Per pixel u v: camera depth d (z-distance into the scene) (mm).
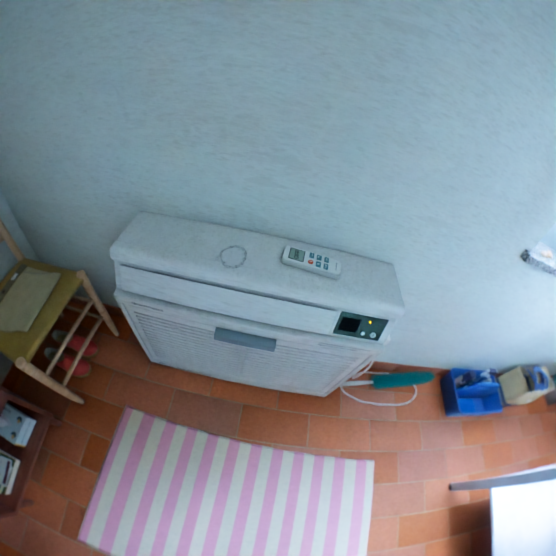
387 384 1112
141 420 880
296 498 782
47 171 572
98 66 367
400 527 712
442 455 933
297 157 505
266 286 566
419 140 427
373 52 325
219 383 1057
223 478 799
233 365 833
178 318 640
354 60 342
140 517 636
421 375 1125
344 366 732
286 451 904
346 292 578
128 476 726
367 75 358
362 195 548
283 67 371
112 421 851
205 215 652
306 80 384
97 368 976
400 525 718
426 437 994
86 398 879
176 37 335
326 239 660
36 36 291
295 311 599
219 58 366
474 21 231
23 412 656
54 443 718
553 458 874
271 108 433
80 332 1062
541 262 533
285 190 570
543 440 964
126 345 1080
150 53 357
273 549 639
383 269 659
